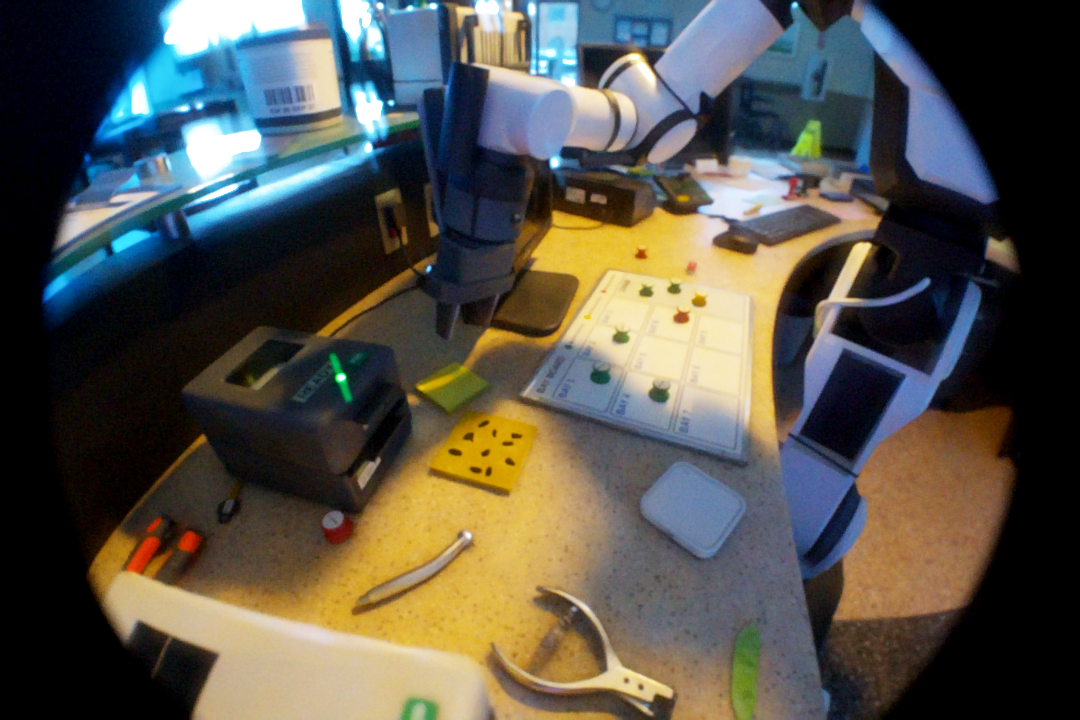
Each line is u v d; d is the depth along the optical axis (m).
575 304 0.809
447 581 0.394
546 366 0.641
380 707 0.179
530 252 0.803
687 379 0.618
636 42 6.073
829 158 6.131
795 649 0.339
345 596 0.379
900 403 0.494
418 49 0.730
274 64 0.544
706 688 0.319
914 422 1.613
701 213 1.242
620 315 0.760
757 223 1.128
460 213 0.431
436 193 0.516
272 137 0.516
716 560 0.410
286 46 0.533
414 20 0.701
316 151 0.513
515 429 0.539
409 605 0.375
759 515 0.449
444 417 0.567
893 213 0.474
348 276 0.770
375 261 0.828
